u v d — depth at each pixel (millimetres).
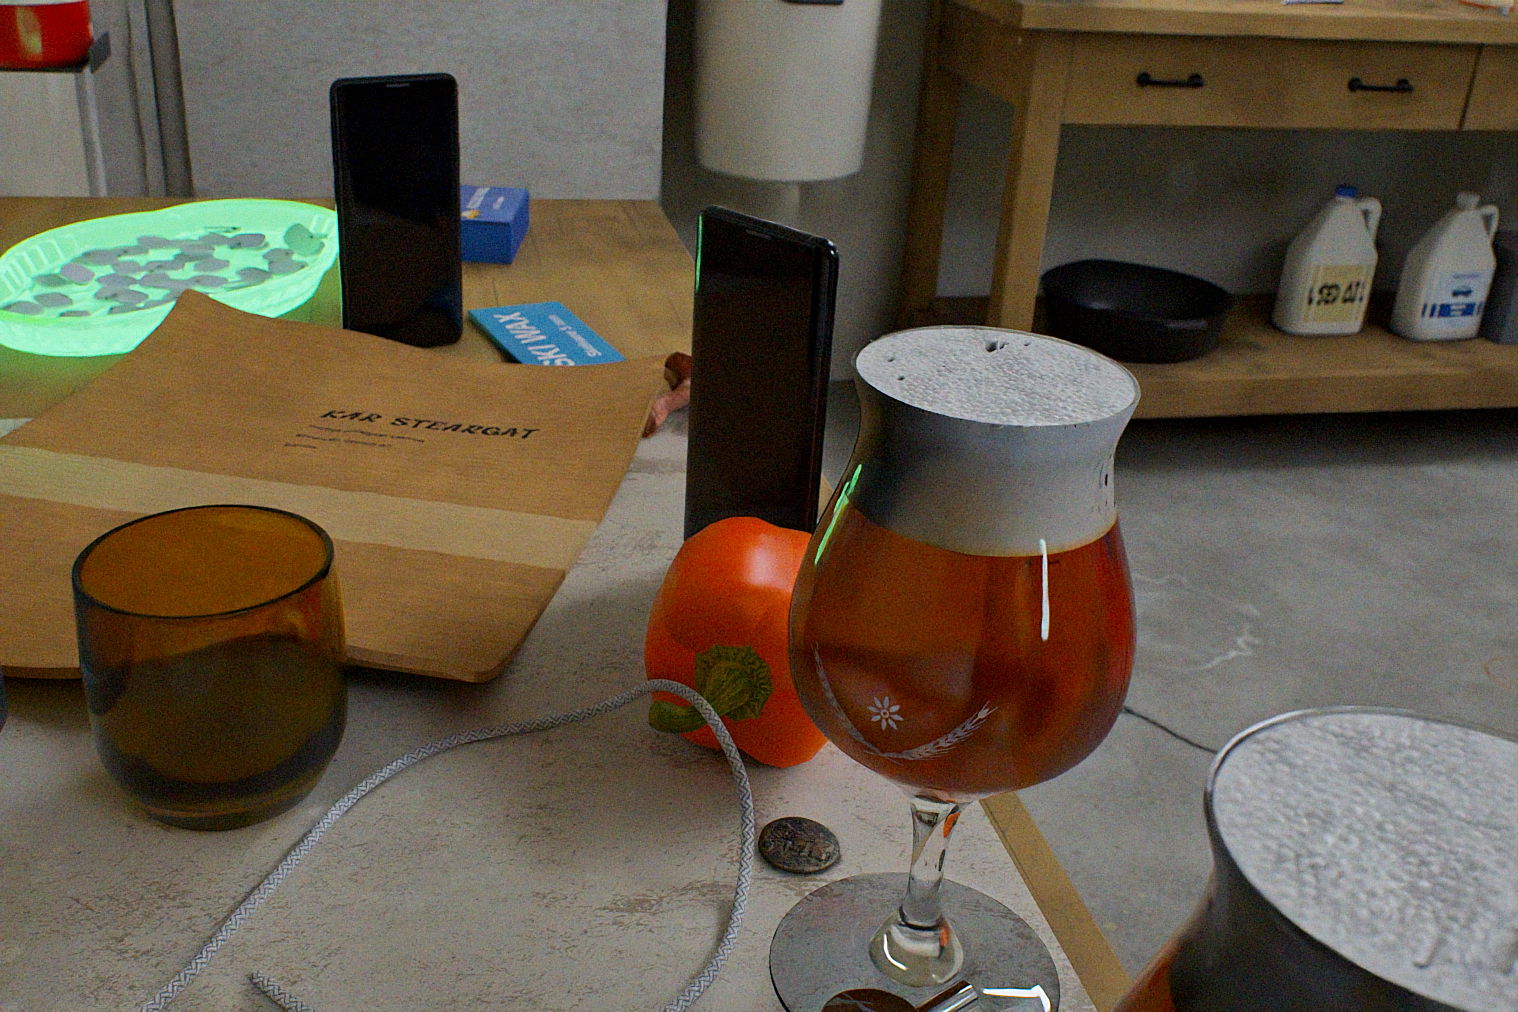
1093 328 2928
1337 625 2487
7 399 783
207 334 844
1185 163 3331
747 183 3135
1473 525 2878
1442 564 2717
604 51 2700
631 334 933
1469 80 2711
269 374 816
